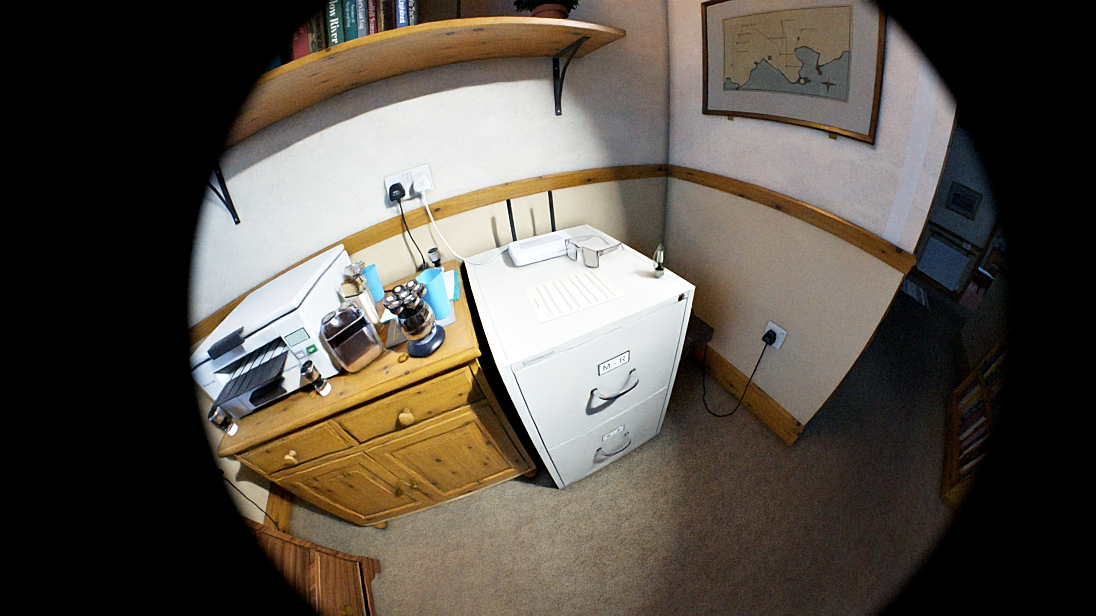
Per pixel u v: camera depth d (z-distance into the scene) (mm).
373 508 513
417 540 609
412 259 721
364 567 406
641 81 777
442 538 642
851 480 674
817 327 706
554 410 574
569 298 591
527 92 635
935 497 408
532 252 719
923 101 187
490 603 478
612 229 1091
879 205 407
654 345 649
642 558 635
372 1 186
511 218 760
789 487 747
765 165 682
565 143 798
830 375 688
